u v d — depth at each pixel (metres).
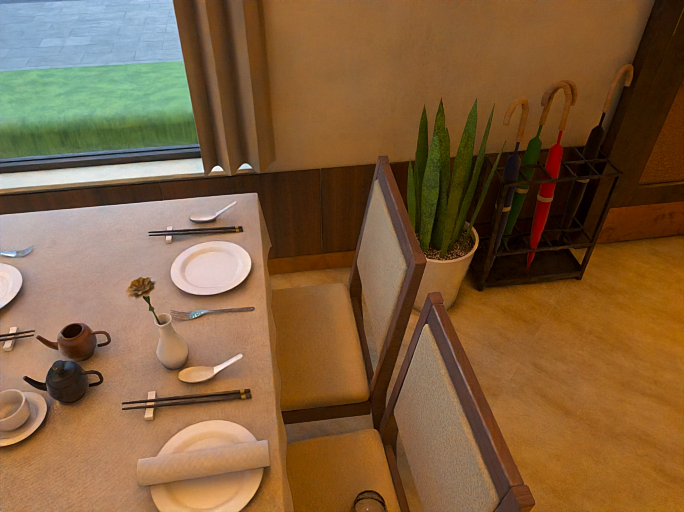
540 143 2.098
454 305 2.351
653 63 2.039
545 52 2.008
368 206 1.587
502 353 2.160
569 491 1.749
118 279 1.378
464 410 0.960
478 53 1.968
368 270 1.550
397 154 2.191
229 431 1.046
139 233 1.514
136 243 1.482
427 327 1.112
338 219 2.343
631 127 2.214
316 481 1.294
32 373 1.164
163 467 0.946
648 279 2.478
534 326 2.265
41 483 0.986
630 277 2.487
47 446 1.040
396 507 1.253
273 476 0.998
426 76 1.993
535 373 2.089
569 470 1.802
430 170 1.909
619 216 2.549
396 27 1.860
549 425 1.924
